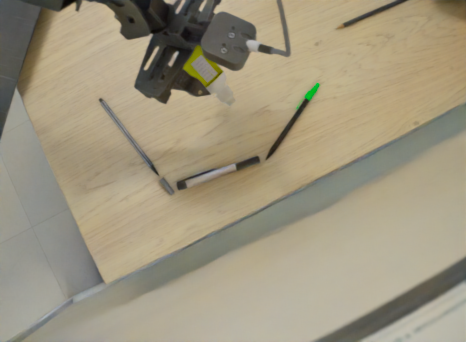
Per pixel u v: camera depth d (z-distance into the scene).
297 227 0.754
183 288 0.710
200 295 0.590
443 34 0.815
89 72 0.812
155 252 0.800
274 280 0.477
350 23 0.809
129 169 0.805
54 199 1.542
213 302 0.514
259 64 0.812
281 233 0.776
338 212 0.695
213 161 0.806
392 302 0.236
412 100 0.810
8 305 1.527
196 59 0.654
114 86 0.811
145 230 0.801
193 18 0.535
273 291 0.436
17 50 0.777
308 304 0.347
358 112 0.809
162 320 0.548
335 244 0.499
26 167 1.546
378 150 1.448
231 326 0.389
